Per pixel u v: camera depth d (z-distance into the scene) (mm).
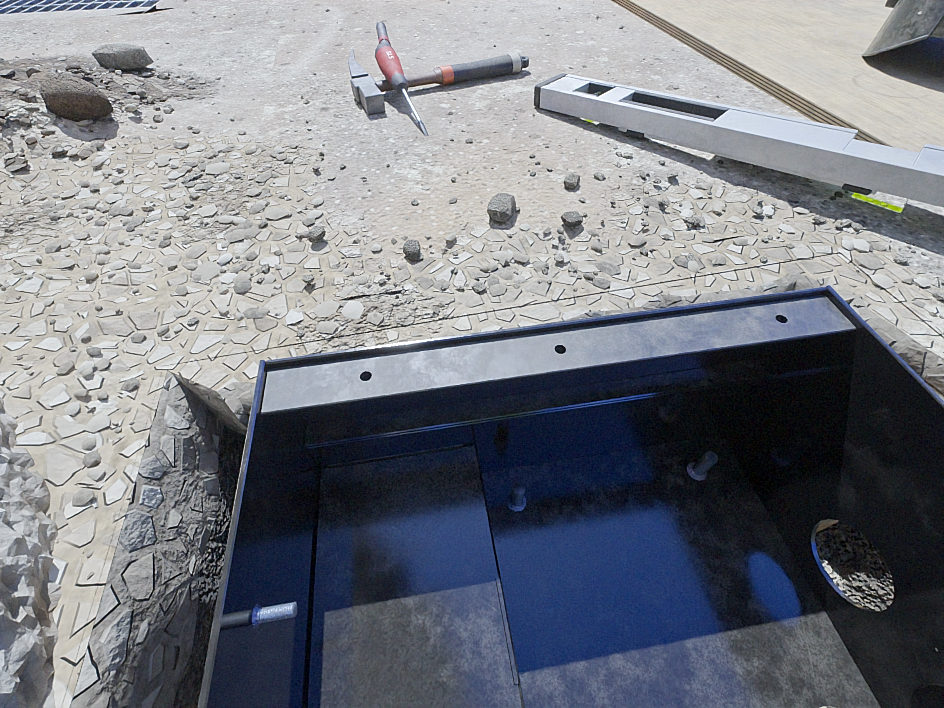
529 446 322
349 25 887
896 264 386
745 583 296
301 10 968
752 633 278
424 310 360
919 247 399
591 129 566
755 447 328
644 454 355
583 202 456
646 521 322
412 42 809
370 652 229
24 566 215
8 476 239
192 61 758
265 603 189
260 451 205
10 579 208
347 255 411
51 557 233
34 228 431
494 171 502
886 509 235
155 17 954
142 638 244
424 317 354
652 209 449
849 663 268
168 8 1001
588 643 276
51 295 356
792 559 305
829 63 651
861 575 402
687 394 296
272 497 211
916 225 421
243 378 319
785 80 612
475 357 229
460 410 282
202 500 318
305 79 699
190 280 387
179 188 491
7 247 410
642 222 428
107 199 470
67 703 201
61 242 420
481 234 429
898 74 618
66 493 262
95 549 244
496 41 803
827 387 261
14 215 442
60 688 204
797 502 295
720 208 447
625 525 321
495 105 620
